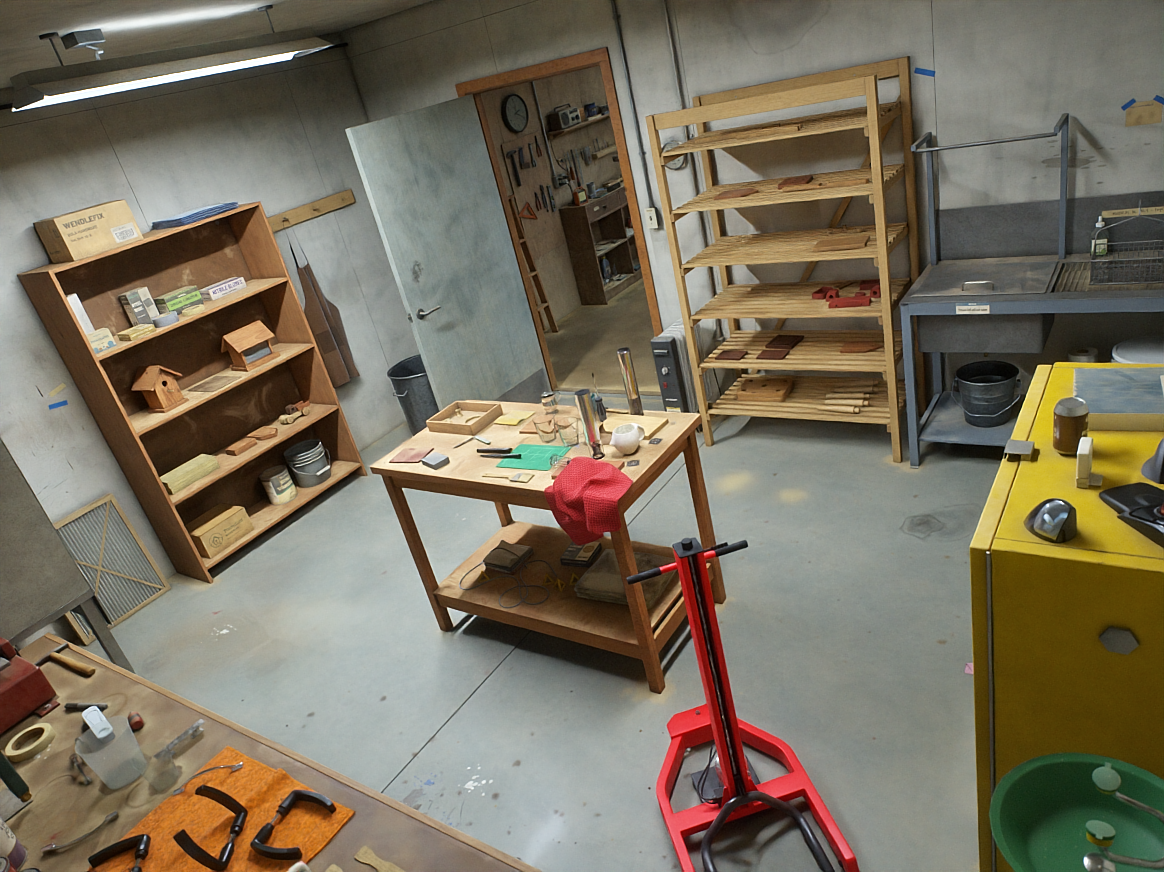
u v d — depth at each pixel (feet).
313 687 11.540
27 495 8.941
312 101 17.234
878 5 11.930
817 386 14.852
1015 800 4.374
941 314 11.667
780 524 12.513
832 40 12.483
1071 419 5.821
